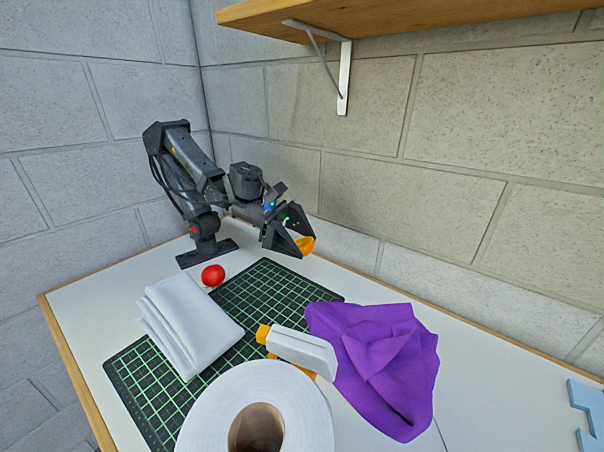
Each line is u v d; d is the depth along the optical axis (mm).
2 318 629
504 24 367
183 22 750
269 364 241
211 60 779
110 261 789
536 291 472
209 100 859
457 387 439
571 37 336
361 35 469
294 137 689
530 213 431
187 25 761
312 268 734
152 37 700
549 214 416
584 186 381
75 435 869
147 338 518
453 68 422
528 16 350
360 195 628
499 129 415
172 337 484
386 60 479
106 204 734
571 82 348
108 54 638
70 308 591
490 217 471
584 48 331
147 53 702
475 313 560
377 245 654
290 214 586
